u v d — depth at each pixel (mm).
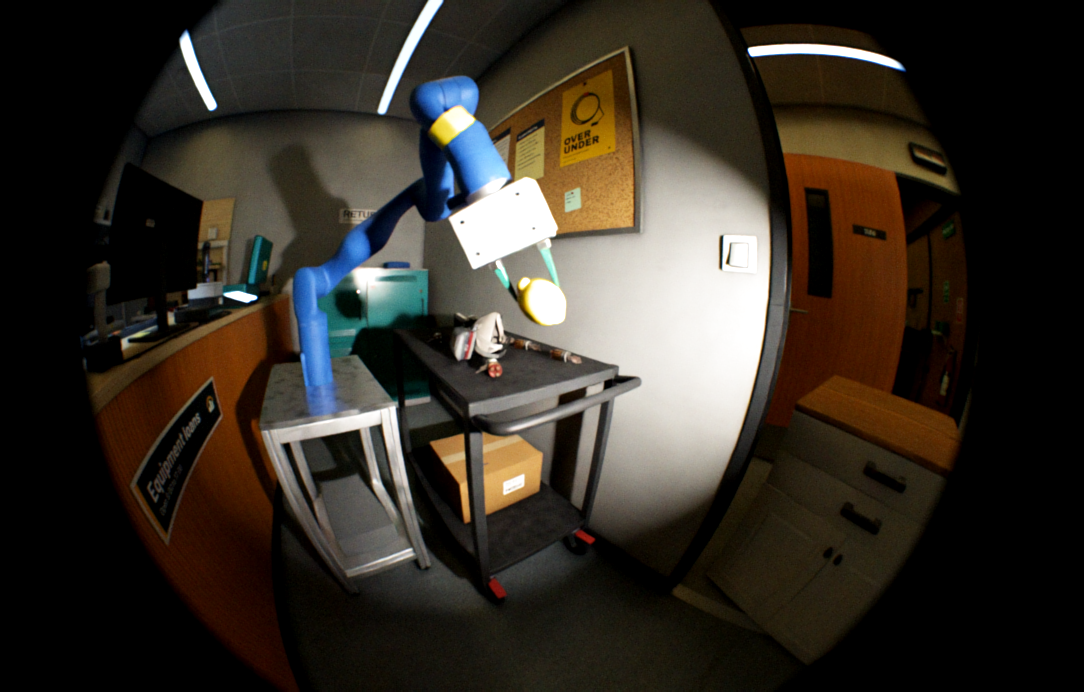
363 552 602
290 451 1159
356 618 396
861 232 743
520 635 477
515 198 342
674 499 650
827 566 194
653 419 728
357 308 1737
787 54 531
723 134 486
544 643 445
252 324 880
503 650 411
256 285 1215
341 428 519
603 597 626
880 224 606
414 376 2076
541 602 620
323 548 452
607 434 787
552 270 401
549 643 444
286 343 1563
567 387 638
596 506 899
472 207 358
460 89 298
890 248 572
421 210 585
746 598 399
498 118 1316
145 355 137
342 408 533
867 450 246
